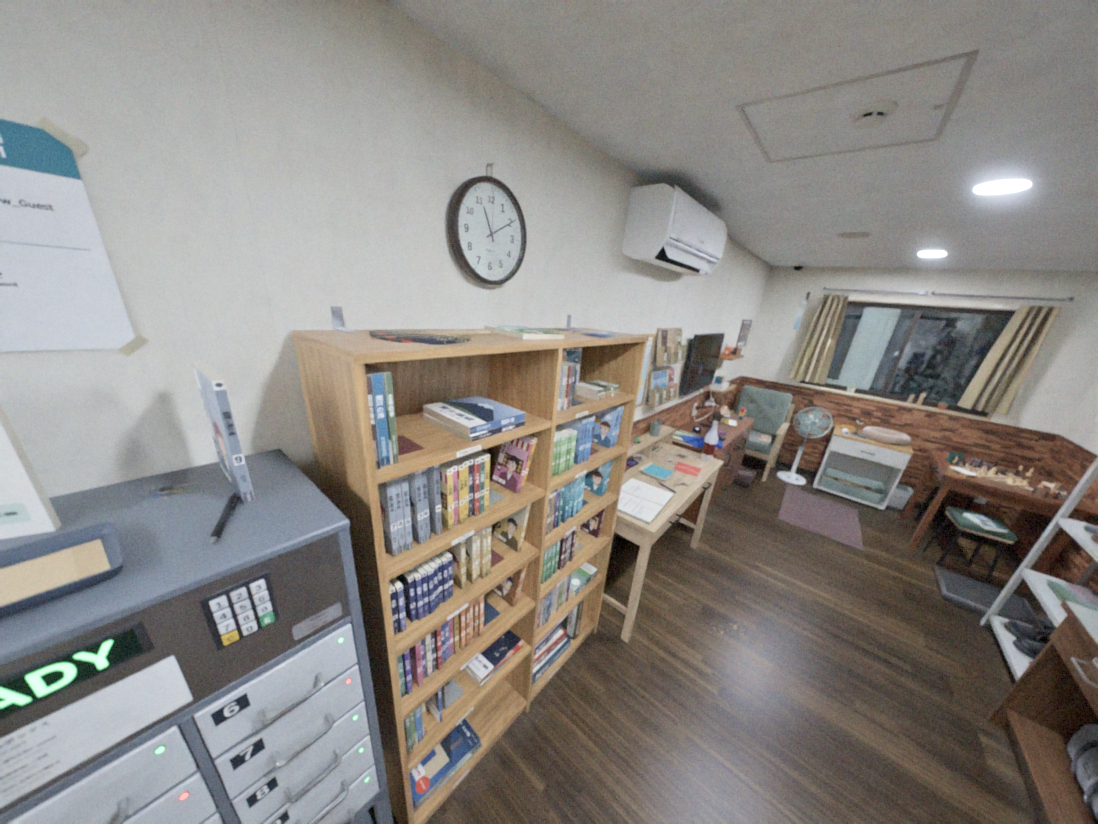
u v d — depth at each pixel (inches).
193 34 21.72
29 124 18.61
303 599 21.63
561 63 33.83
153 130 21.62
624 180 58.34
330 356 24.82
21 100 18.26
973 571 107.02
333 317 31.84
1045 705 60.38
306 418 32.64
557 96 39.44
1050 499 94.17
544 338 38.59
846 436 137.83
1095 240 74.75
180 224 23.52
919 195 58.72
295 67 25.48
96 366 22.58
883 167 49.63
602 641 74.33
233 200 25.06
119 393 23.63
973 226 72.78
